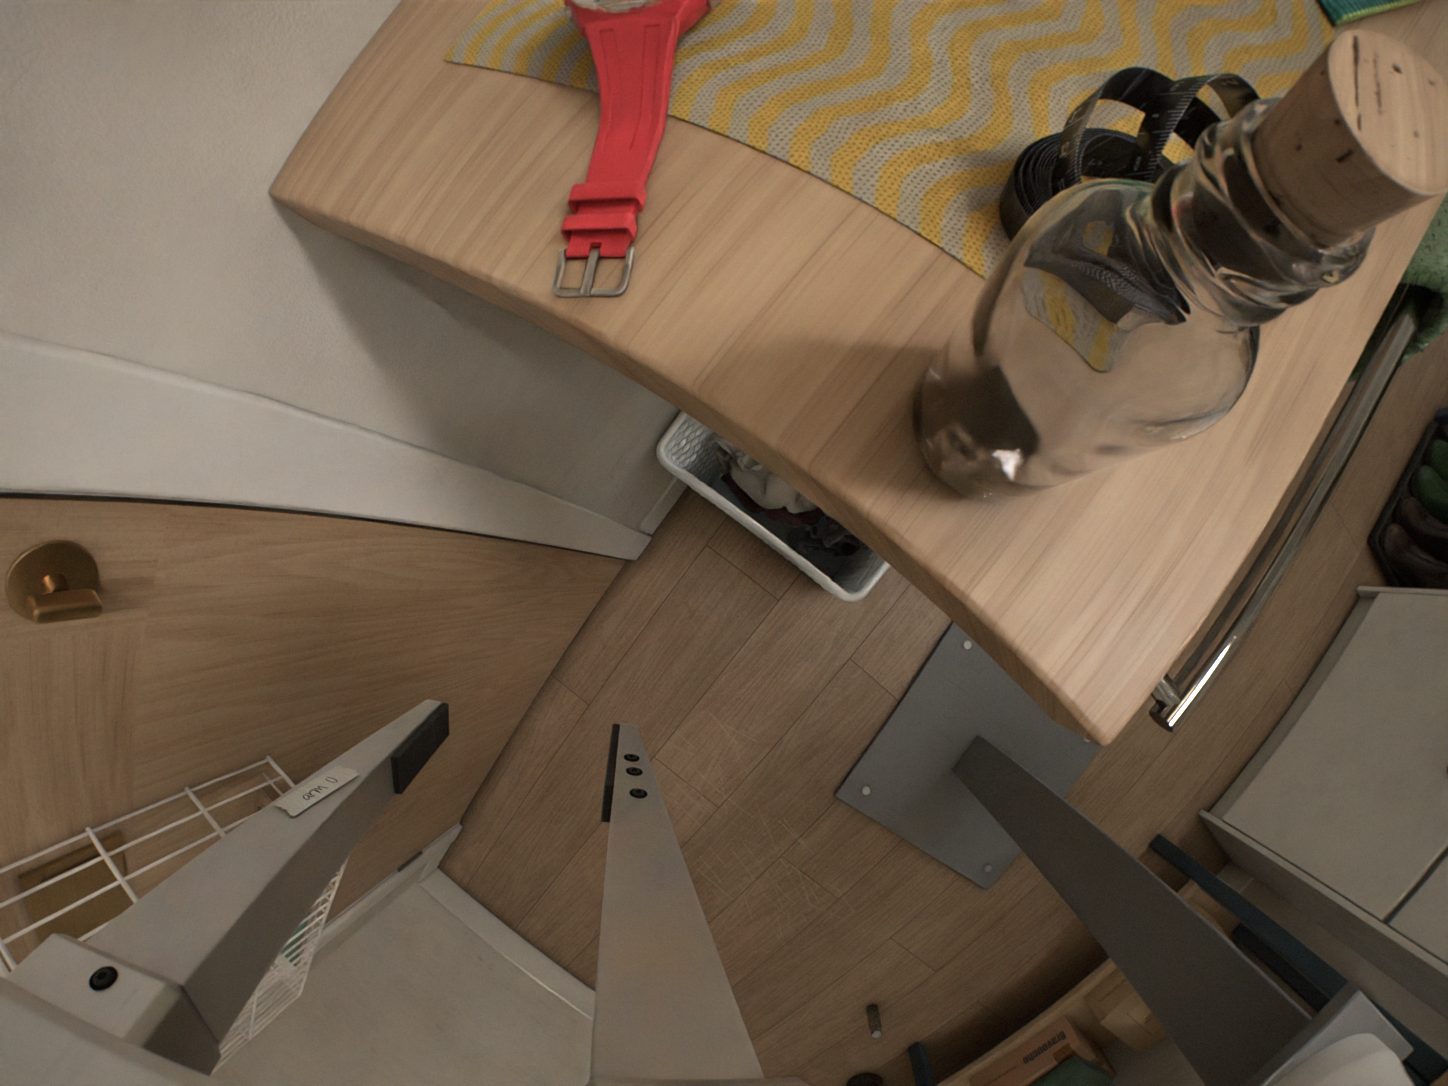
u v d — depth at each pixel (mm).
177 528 197
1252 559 725
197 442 169
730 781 1114
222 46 62
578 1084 1076
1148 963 354
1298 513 98
